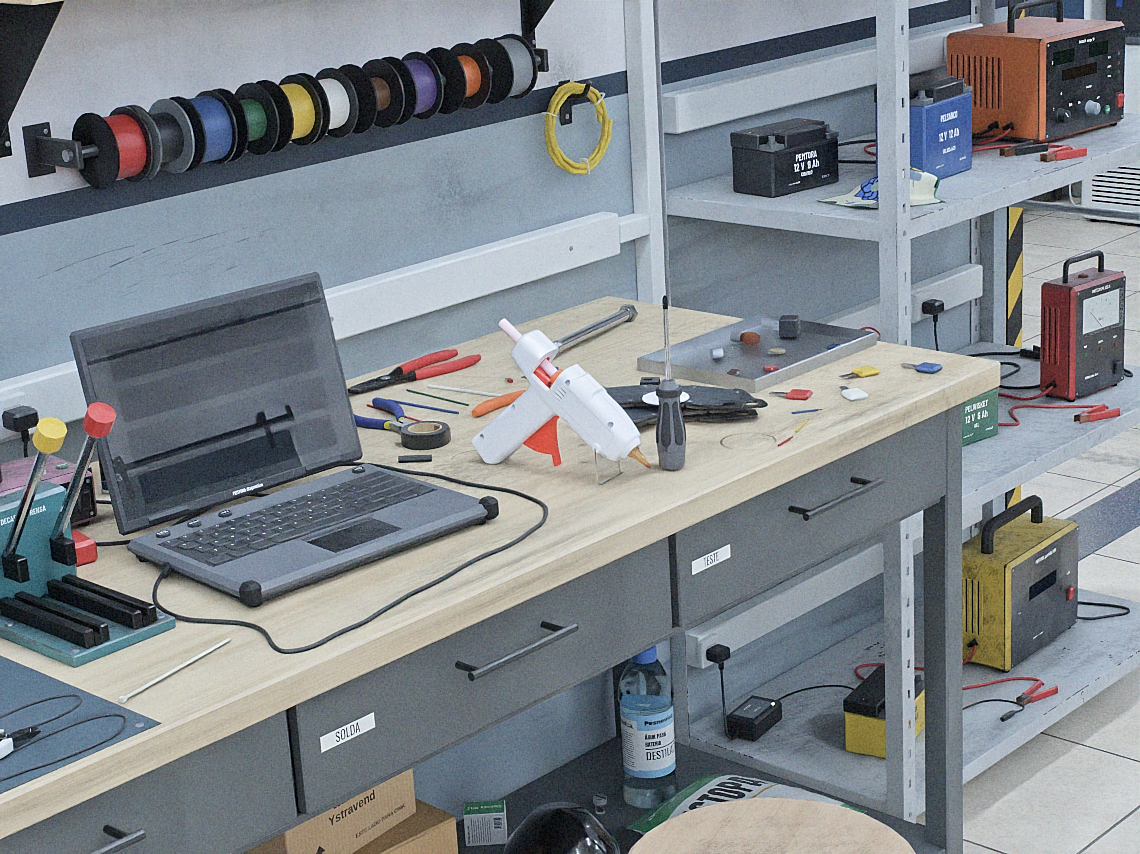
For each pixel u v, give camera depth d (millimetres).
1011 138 3550
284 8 2746
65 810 1869
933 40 3777
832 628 3908
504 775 3304
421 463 2559
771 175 3237
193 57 2653
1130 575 4465
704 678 3644
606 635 2378
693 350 2961
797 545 2622
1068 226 7582
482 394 2819
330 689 2080
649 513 2348
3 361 2523
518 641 2272
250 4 2705
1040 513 3866
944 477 2847
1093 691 3707
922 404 2711
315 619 2110
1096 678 3713
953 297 3962
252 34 2715
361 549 2226
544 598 2291
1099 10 7442
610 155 3251
